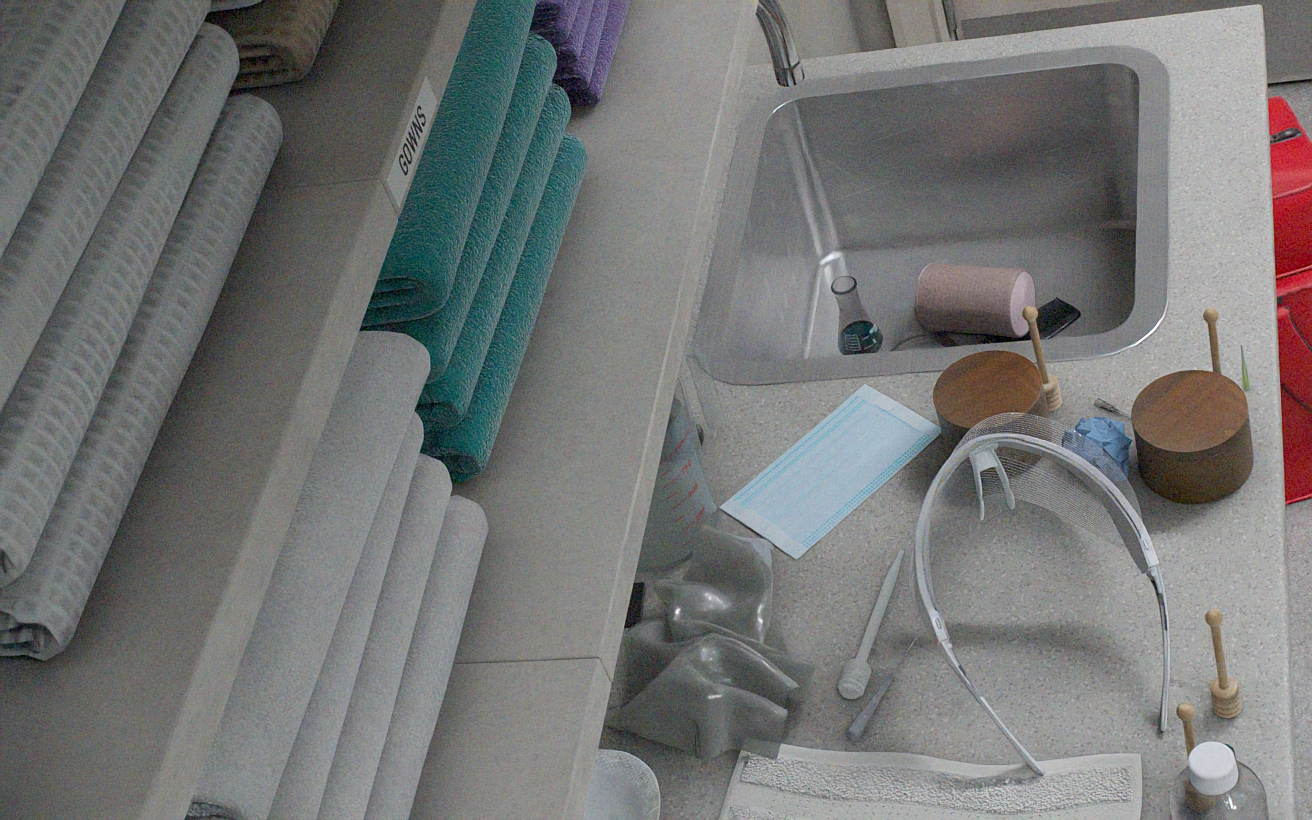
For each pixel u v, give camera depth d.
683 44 1.587
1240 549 1.704
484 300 1.323
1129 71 2.147
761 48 2.939
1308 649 2.743
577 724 1.175
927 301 2.203
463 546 1.242
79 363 0.820
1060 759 1.605
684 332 1.400
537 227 1.417
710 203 1.479
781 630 1.766
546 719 1.183
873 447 1.877
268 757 1.001
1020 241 2.311
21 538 0.773
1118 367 1.871
